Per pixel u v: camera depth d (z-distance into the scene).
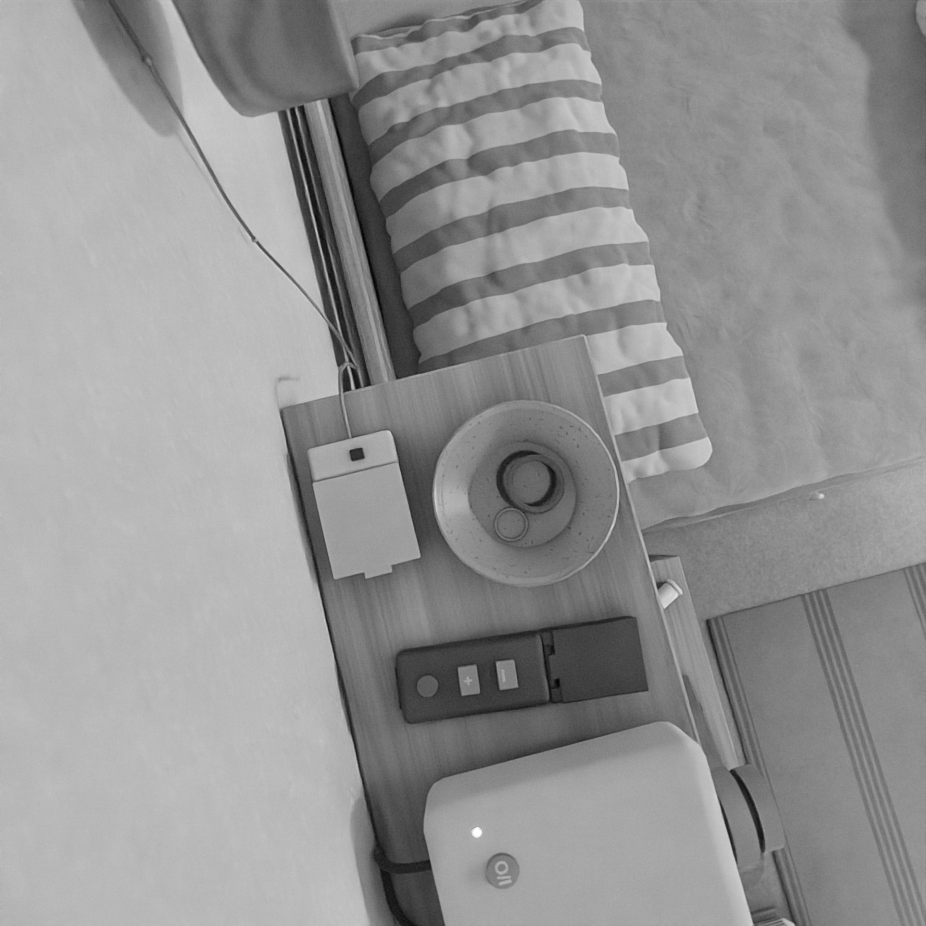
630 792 0.368
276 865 0.263
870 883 1.489
